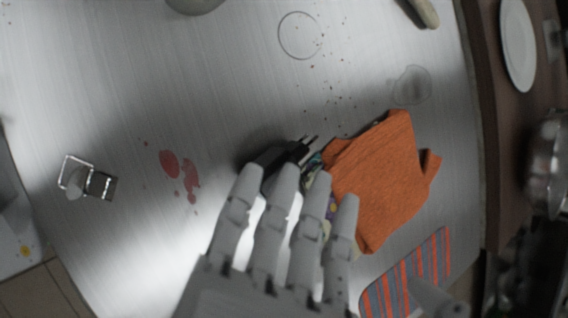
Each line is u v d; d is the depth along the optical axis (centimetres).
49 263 93.7
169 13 27.7
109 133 26.8
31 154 23.0
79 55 24.1
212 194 32.7
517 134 58.9
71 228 25.7
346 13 37.7
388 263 47.9
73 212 25.7
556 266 229.4
